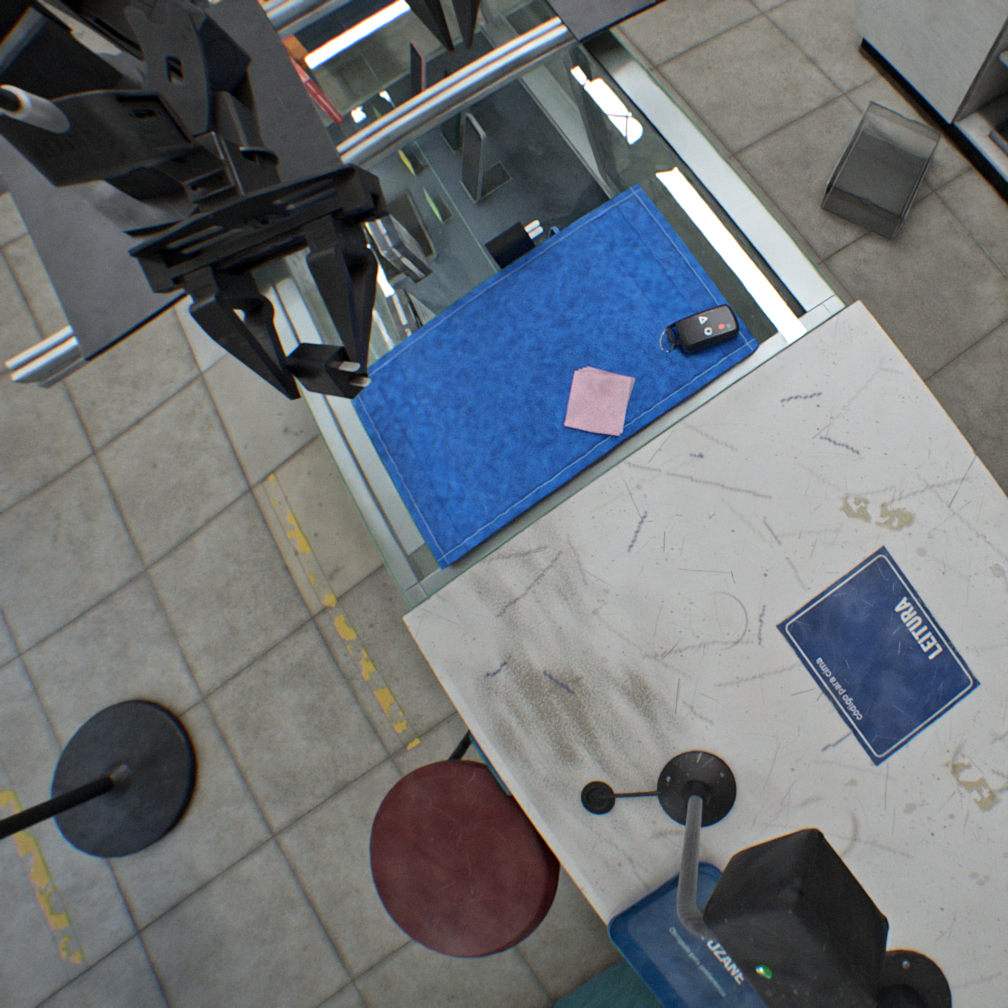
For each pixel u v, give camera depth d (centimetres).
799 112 169.4
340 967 128.4
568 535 54.3
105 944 129.0
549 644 52.6
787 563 53.9
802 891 22.3
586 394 55.6
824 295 59.2
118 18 24.8
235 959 128.5
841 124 168.8
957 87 146.6
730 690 52.0
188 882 131.5
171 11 25.0
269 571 145.7
